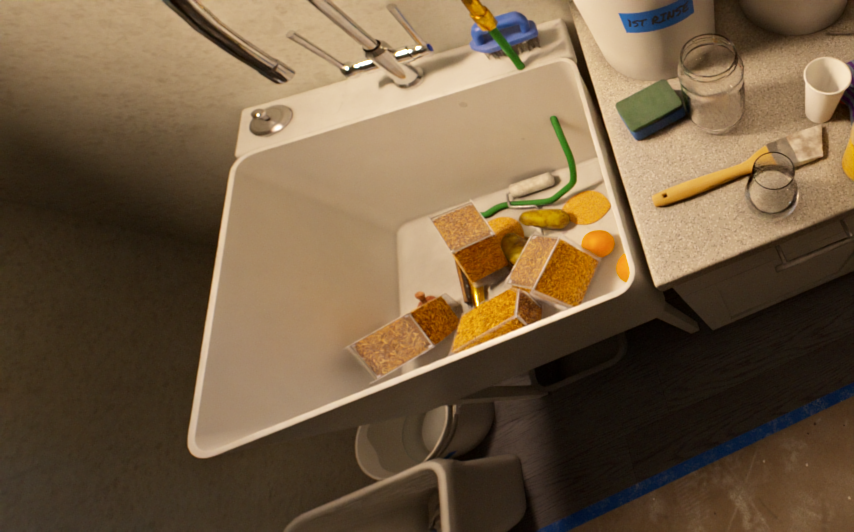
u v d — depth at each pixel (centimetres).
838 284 144.9
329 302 73.2
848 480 120.4
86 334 73.4
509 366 72.3
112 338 76.2
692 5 58.2
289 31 60.9
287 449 96.7
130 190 77.3
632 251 62.4
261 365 60.0
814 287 144.6
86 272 76.1
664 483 120.9
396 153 78.7
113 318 77.3
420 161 82.4
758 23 72.7
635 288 60.8
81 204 76.0
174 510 75.9
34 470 63.4
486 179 93.8
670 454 124.0
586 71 94.6
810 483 120.3
